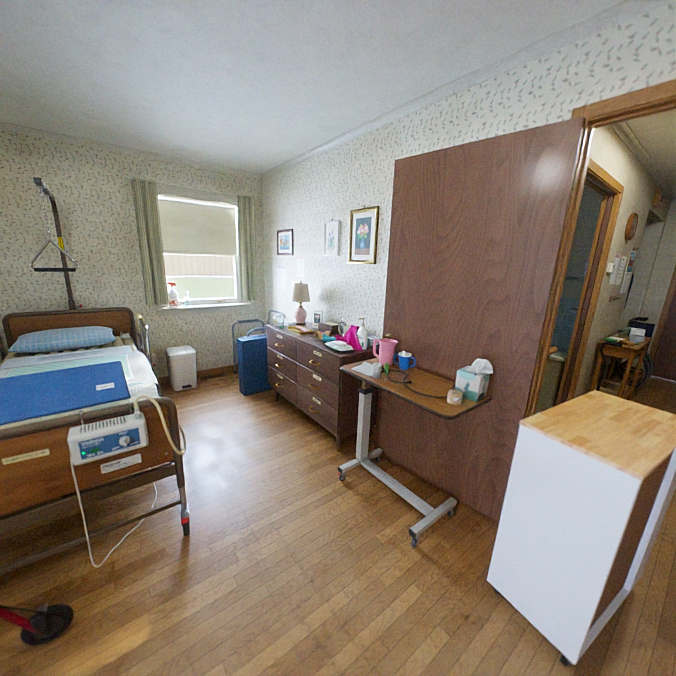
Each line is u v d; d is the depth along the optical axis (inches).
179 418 107.63
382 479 75.22
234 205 137.94
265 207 144.30
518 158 54.29
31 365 81.46
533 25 48.32
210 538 61.77
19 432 44.10
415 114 74.37
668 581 55.53
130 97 75.11
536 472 43.69
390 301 78.56
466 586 54.06
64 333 95.86
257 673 41.48
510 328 59.68
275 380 116.10
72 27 51.79
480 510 70.02
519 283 57.36
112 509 67.79
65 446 48.20
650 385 154.74
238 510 69.04
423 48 54.83
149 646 43.88
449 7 45.67
